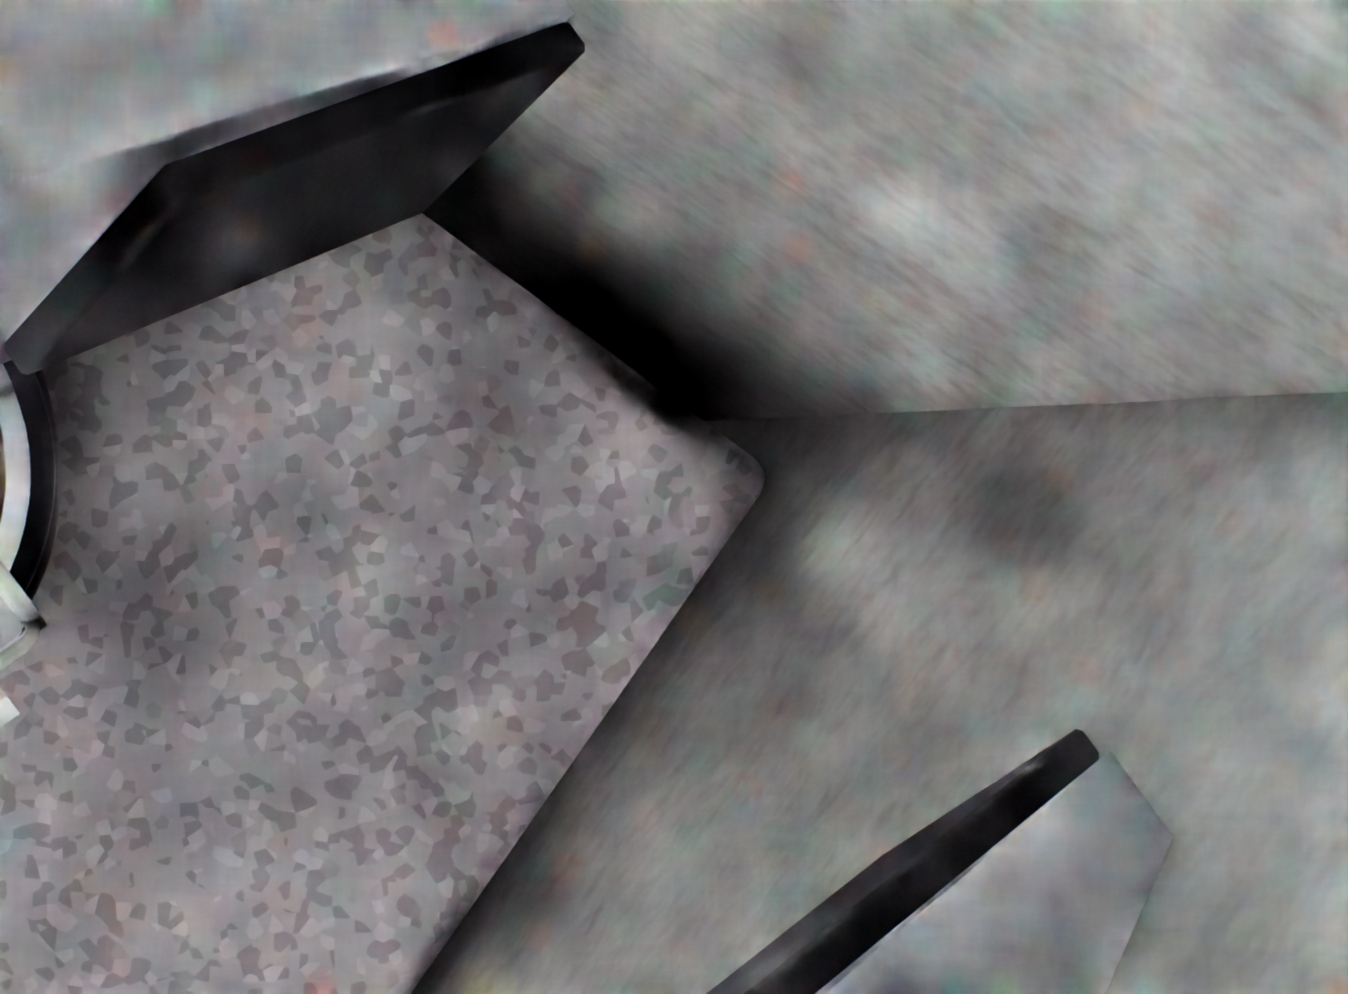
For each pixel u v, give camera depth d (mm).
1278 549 246
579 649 383
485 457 380
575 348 382
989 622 293
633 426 384
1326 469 248
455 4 168
